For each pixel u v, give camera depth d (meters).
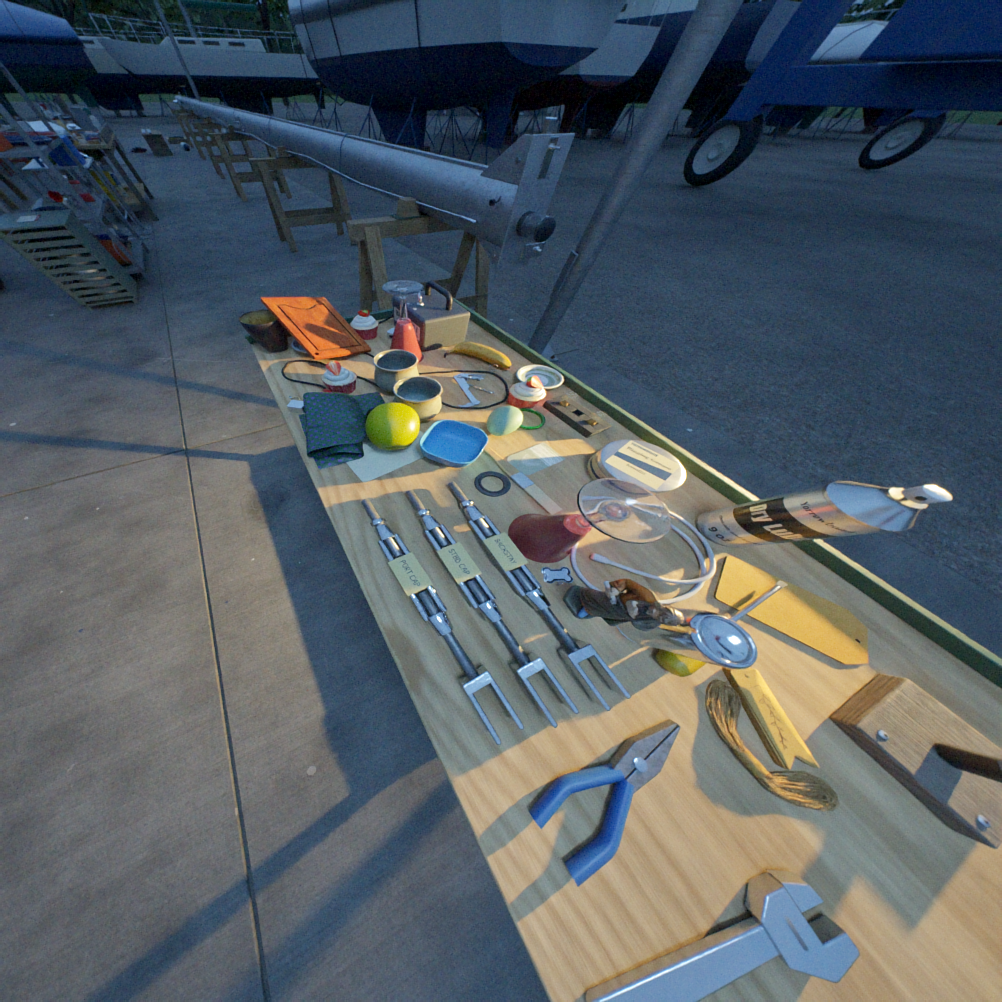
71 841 0.708
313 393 0.531
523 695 0.294
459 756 0.267
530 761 0.265
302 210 3.262
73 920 0.641
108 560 1.128
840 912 0.218
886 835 0.240
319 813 0.739
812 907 0.212
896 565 1.145
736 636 0.245
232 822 0.729
